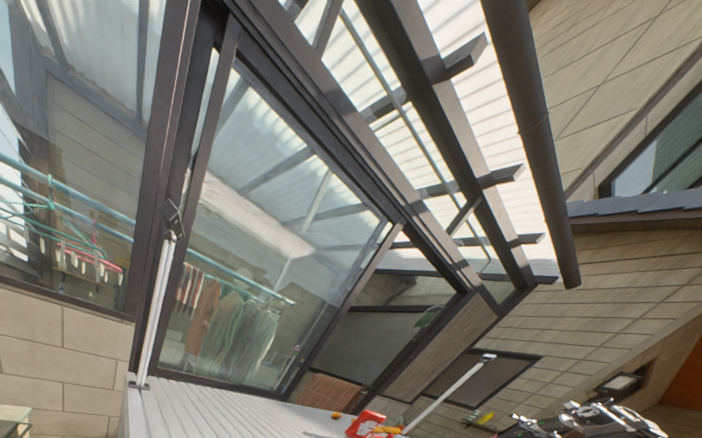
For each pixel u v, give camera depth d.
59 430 1.168
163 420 0.538
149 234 0.776
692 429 4.057
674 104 2.062
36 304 0.804
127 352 1.016
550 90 2.443
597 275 2.064
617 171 2.293
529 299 2.395
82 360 0.978
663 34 1.929
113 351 0.994
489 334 2.624
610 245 2.026
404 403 2.144
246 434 0.599
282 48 0.613
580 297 2.128
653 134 2.152
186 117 0.661
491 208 1.114
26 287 0.764
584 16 2.304
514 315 2.474
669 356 2.234
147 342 0.615
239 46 0.595
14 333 0.840
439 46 0.734
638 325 1.872
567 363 2.146
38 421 1.099
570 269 1.378
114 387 1.107
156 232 0.780
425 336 1.632
